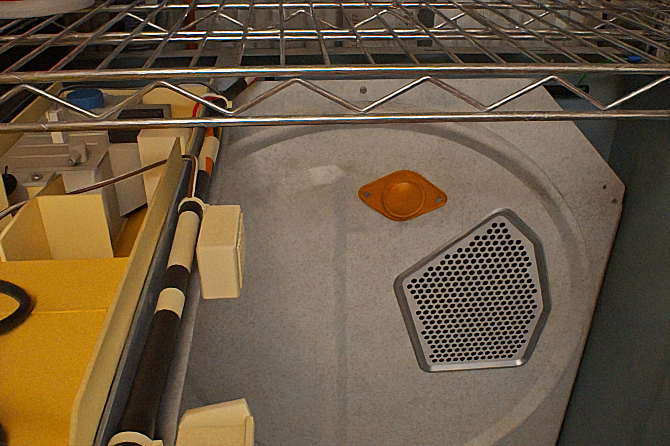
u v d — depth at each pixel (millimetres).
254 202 673
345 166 666
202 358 769
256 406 819
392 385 836
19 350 239
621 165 757
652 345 697
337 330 767
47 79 319
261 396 810
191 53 658
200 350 762
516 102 659
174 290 282
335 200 675
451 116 351
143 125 336
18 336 246
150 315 283
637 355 729
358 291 751
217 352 766
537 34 413
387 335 790
